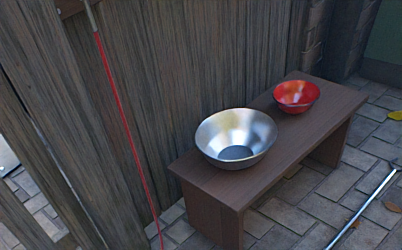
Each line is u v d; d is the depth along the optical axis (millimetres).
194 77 1012
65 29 688
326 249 1116
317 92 1054
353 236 1149
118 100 799
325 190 1285
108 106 859
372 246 1115
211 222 1130
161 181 1161
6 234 1421
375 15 1525
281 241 1185
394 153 1339
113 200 971
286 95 1119
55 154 862
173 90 977
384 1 1409
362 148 1382
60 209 946
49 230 1395
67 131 756
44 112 698
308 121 1062
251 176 965
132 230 1107
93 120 786
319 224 1200
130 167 1025
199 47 956
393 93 1554
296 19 1179
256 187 938
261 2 1023
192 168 1025
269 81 1278
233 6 957
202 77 1028
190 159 1050
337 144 1255
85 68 764
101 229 1093
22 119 741
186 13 871
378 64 1562
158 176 1136
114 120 894
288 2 1106
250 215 1275
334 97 1112
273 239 1195
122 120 842
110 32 759
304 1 1155
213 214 1079
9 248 1376
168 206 1269
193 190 1075
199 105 1086
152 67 885
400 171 1270
